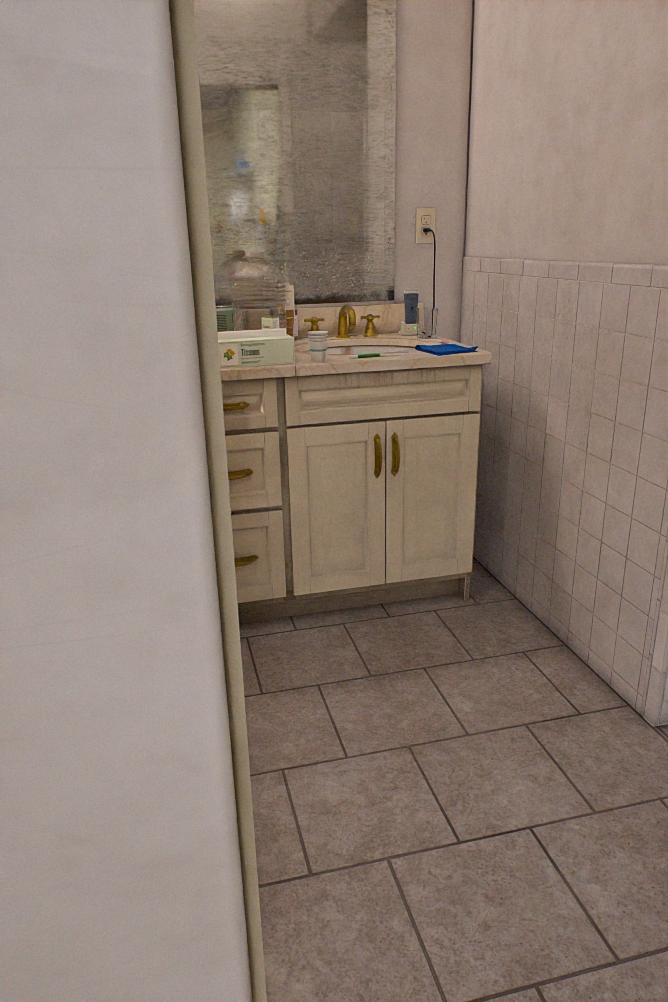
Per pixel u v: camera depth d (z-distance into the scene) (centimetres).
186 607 11.6
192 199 11.0
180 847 13.1
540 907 134.2
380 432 215.9
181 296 10.1
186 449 10.8
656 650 177.6
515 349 231.3
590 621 204.9
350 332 259.2
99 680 11.7
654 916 131.9
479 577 263.7
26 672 11.3
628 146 170.2
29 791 12.0
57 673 11.5
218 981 14.4
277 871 143.2
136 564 11.2
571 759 171.7
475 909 134.1
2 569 10.7
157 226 9.7
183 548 11.3
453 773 168.2
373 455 217.8
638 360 173.1
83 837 12.6
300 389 205.9
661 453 168.6
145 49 9.0
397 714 189.3
